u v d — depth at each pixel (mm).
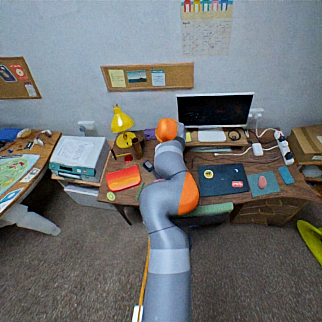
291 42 1079
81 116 1519
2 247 1574
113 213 1611
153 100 1389
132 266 1306
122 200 1068
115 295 1264
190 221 903
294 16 979
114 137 1658
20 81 1321
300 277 1312
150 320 454
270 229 1419
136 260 1320
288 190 1010
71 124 1585
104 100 1406
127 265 1313
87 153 1340
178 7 1000
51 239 1501
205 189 1088
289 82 1252
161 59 1186
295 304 1260
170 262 474
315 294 1296
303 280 1309
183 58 1176
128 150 1394
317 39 1048
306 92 1296
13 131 1551
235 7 986
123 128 1004
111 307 1250
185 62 1183
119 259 1337
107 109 1460
